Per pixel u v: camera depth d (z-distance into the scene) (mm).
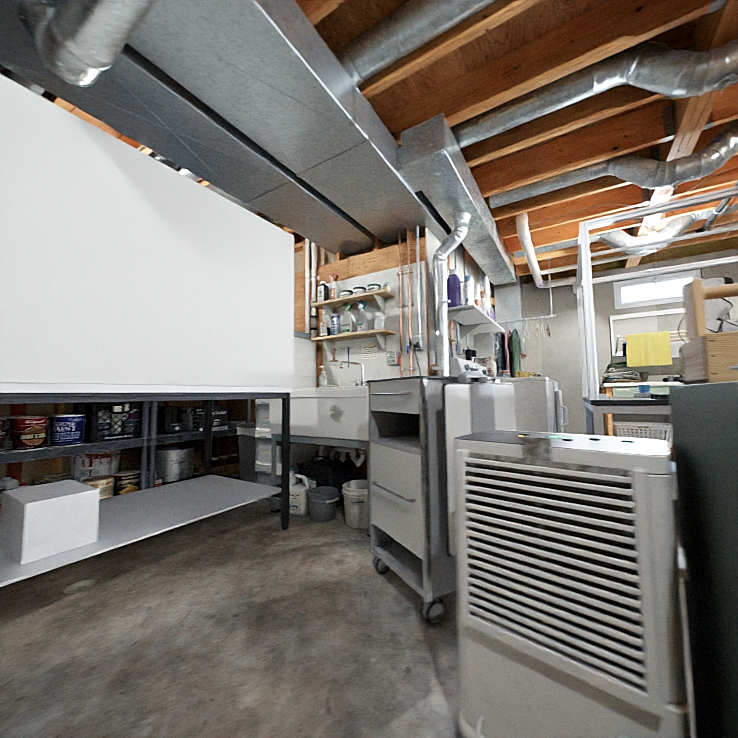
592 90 1688
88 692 914
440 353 2439
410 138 1888
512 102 1829
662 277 3895
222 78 1349
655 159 2334
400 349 2552
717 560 499
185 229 1553
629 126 2092
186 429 2999
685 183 2554
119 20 953
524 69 1665
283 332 2045
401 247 2645
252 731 802
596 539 595
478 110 1787
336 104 1476
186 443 3488
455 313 2597
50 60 1103
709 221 2900
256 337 1870
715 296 608
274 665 998
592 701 587
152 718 838
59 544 1247
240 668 988
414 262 2577
